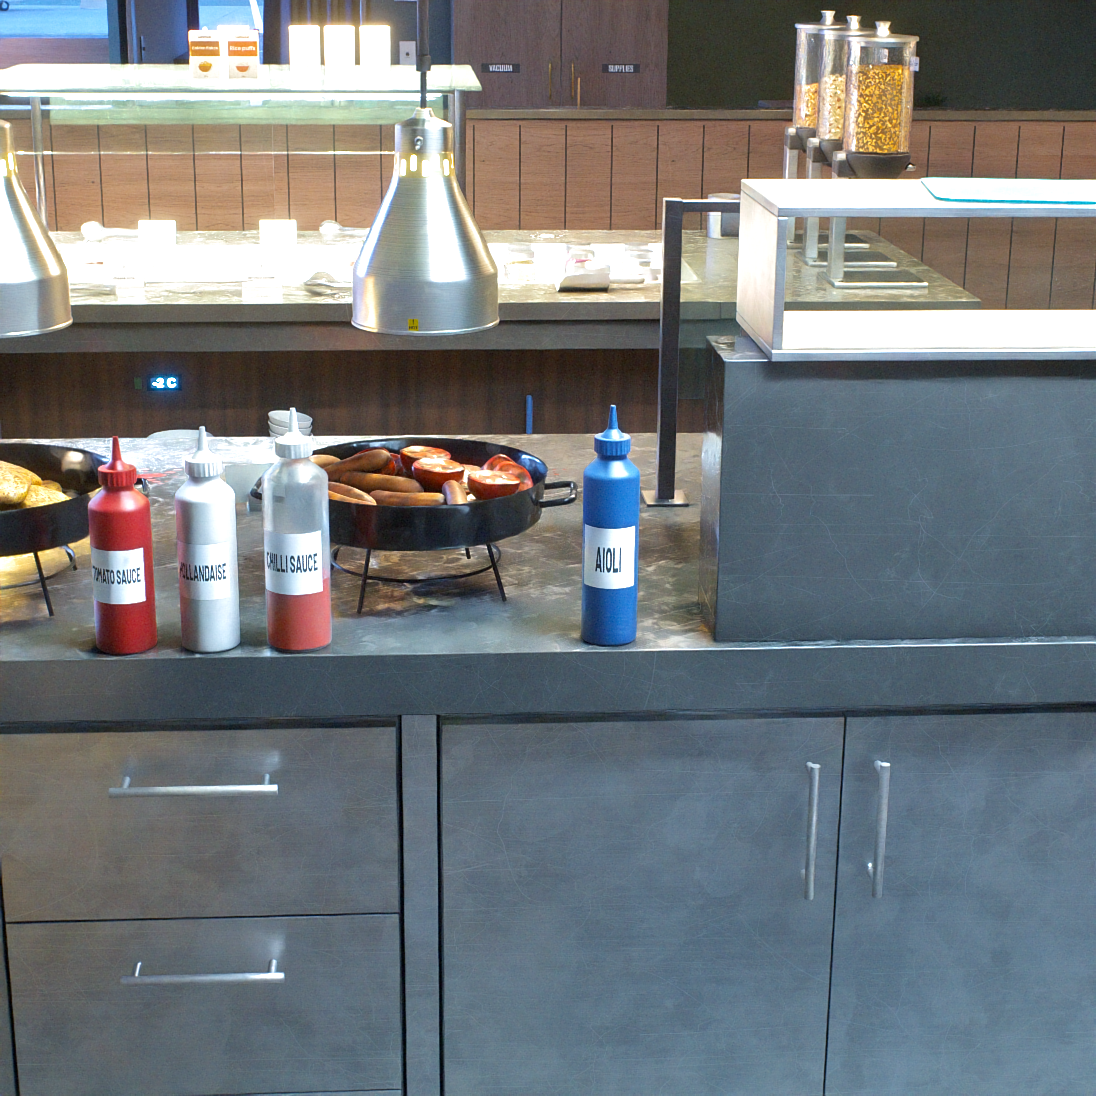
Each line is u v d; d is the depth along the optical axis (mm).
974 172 6598
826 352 2188
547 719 2321
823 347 2204
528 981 2409
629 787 2342
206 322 4364
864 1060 2475
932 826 2385
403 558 2588
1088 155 6607
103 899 2338
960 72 9450
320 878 2349
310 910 2360
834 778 2357
